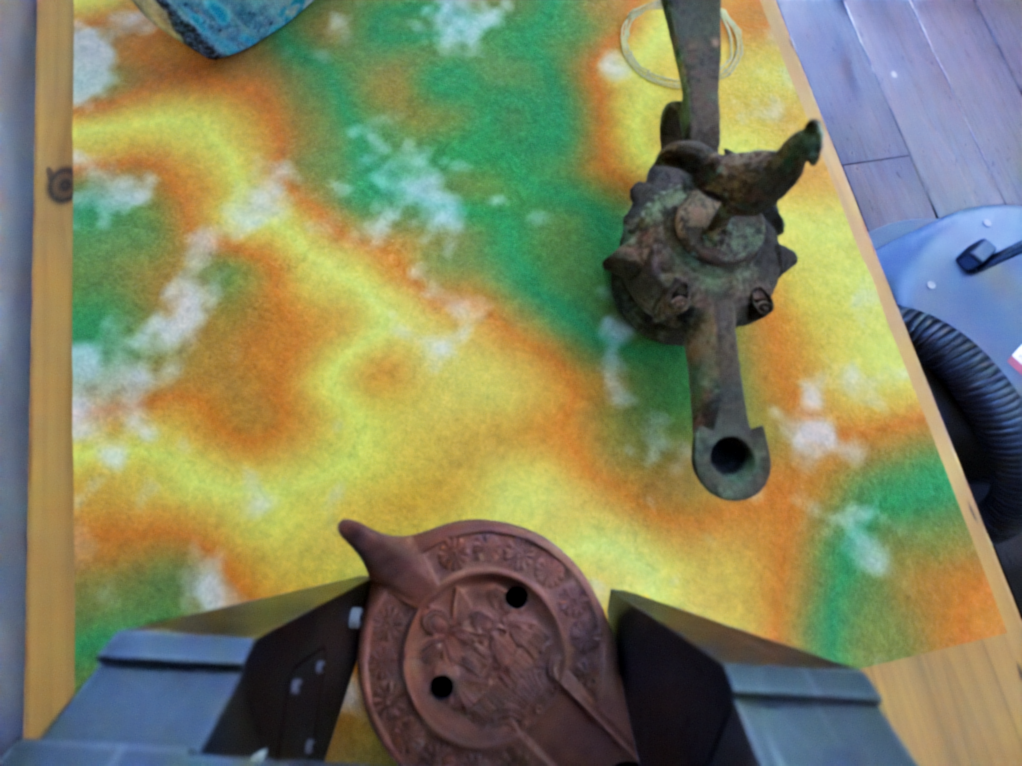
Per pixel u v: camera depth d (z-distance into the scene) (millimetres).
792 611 188
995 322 492
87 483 188
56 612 180
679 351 211
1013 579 753
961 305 495
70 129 225
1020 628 193
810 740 79
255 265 211
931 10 1010
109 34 235
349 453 195
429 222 219
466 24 245
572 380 205
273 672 97
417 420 199
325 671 128
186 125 225
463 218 220
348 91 233
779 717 82
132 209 215
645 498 196
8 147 268
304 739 115
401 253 215
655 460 199
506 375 203
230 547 185
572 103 237
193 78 231
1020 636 193
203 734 76
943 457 208
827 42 979
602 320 212
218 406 195
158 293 206
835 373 212
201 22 208
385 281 212
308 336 205
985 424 443
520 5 250
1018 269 508
